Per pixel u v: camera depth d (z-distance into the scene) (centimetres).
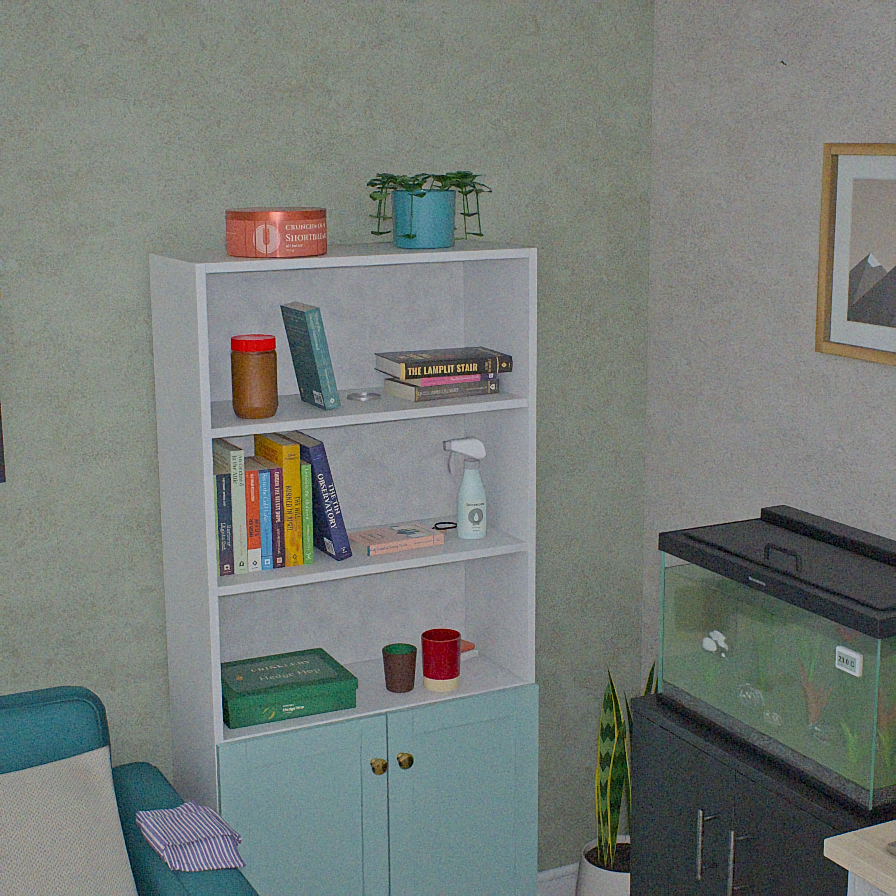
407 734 303.9
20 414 290.1
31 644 299.2
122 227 292.7
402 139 316.0
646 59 339.5
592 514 354.9
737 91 315.2
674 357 344.4
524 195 331.6
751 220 315.2
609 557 359.3
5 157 280.5
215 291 300.4
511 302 307.5
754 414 320.7
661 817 297.0
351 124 310.3
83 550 300.6
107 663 307.0
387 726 301.8
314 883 301.2
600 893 337.3
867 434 290.6
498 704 312.7
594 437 351.3
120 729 310.8
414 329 321.9
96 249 291.1
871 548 276.6
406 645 315.2
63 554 298.9
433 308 323.1
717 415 332.2
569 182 336.1
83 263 290.5
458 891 317.5
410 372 298.6
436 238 298.1
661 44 337.1
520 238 333.0
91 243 290.5
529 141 329.8
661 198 342.8
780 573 267.1
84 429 296.3
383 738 301.6
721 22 317.6
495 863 320.5
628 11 335.2
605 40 333.9
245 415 284.5
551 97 330.3
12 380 288.3
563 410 346.1
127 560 305.1
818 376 301.5
